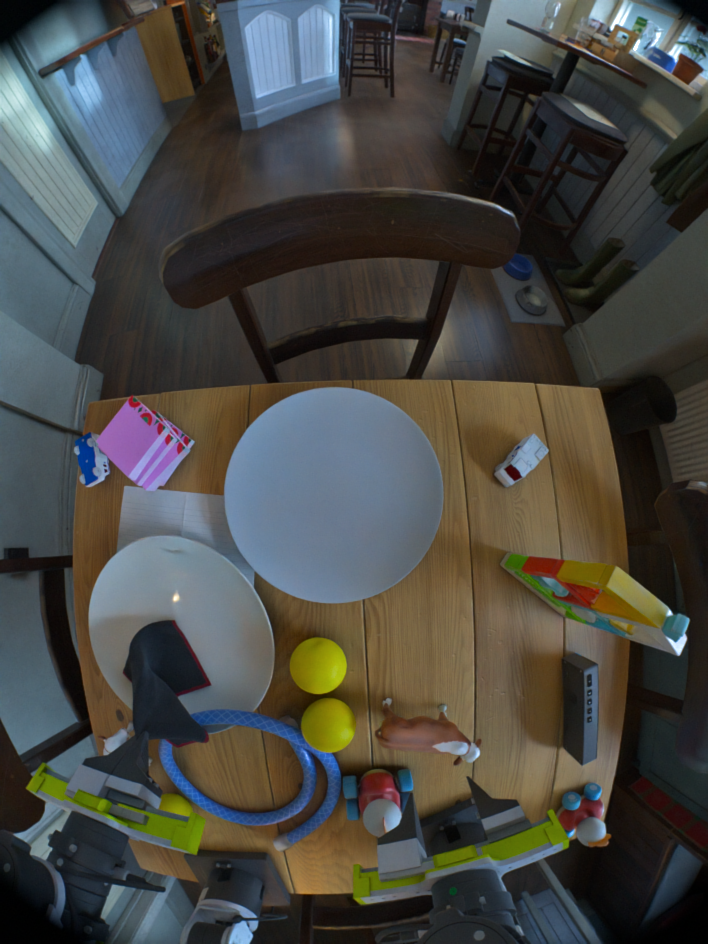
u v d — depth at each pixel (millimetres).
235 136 1653
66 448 968
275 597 346
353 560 351
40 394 815
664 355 940
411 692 330
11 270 732
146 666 270
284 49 1207
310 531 357
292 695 321
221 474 372
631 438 1278
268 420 369
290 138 1653
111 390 1159
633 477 1235
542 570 281
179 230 1382
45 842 335
